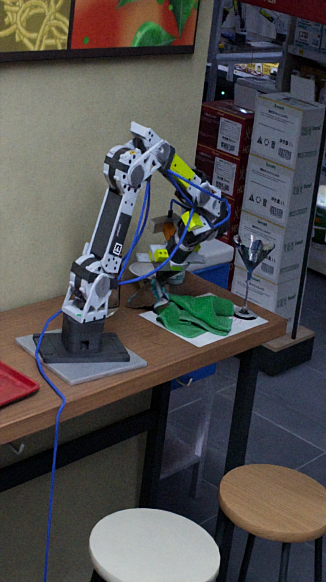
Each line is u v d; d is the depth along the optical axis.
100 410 3.013
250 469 2.753
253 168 4.954
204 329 2.681
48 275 2.698
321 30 6.213
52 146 2.584
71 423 2.929
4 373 2.290
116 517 2.458
